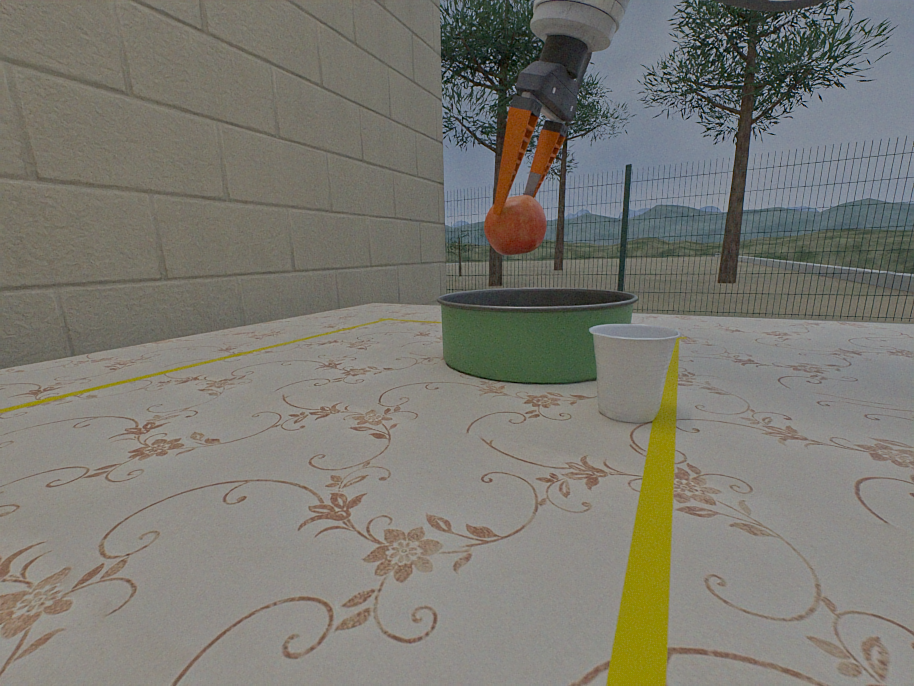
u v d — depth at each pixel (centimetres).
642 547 19.9
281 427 35.8
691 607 16.5
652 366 32.4
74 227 82.1
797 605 16.5
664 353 32.3
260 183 118.3
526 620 16.2
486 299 65.9
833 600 16.7
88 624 16.7
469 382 46.6
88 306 85.2
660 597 17.0
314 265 139.0
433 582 18.2
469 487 25.6
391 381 48.0
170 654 15.3
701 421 34.2
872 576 17.8
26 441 34.6
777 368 48.1
